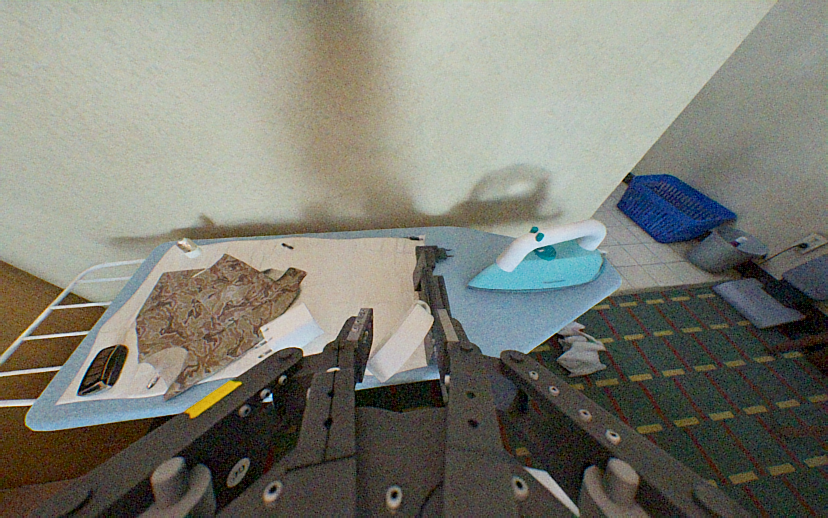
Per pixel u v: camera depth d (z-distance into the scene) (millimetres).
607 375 1186
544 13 350
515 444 991
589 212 715
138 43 321
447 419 60
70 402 328
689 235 1786
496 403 87
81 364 359
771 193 1519
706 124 1794
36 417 316
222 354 369
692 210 1876
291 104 399
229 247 522
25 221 505
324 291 460
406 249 542
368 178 528
